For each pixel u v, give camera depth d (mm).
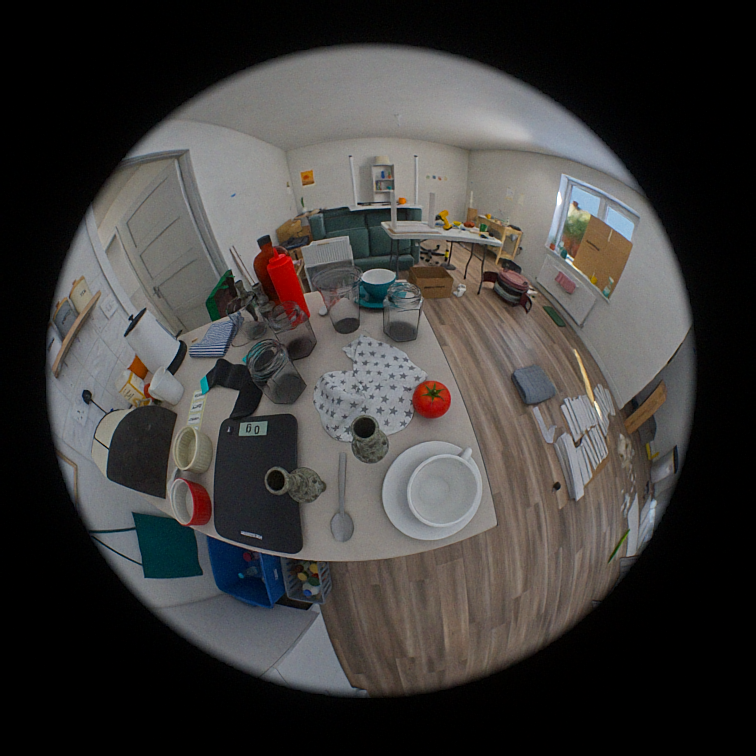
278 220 2140
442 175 2598
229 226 1054
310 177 2483
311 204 3030
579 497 573
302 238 2086
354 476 243
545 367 1341
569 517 565
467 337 1596
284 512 197
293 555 170
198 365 395
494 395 1250
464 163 2231
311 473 183
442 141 1738
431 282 1795
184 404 323
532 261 2091
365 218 2051
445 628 307
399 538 187
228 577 411
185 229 688
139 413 184
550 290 1859
